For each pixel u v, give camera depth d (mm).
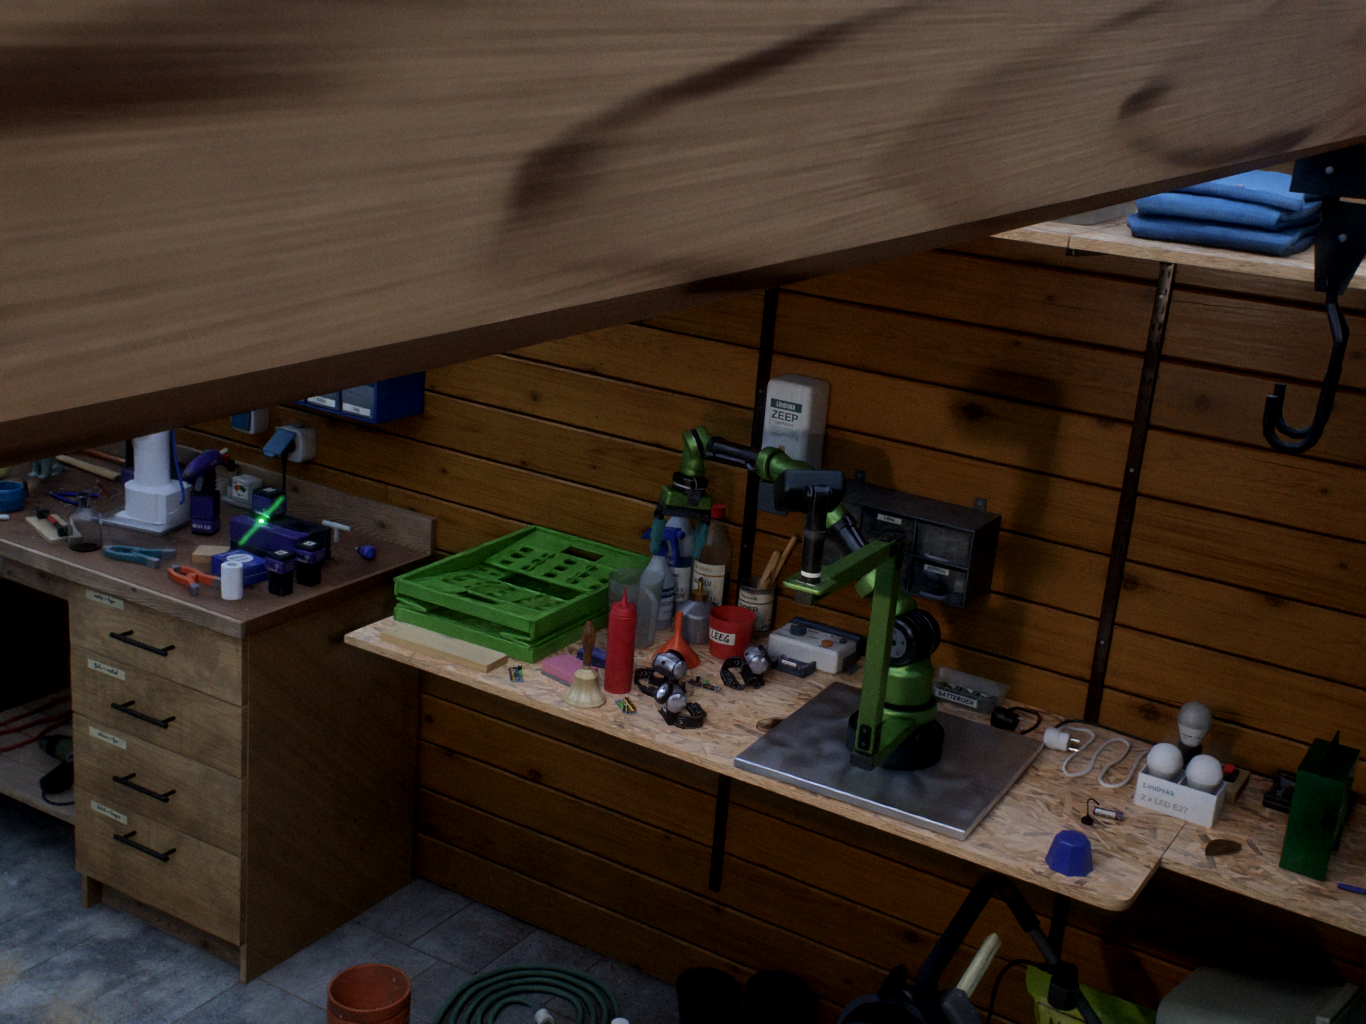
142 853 3740
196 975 3700
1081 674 3095
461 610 3189
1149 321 2884
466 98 84
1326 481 2790
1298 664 2882
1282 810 2802
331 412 3731
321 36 74
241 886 3591
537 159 91
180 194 69
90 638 3670
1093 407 2969
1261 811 2803
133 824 3734
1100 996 3109
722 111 109
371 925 3942
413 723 3993
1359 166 1441
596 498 3601
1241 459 2854
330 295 78
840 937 3516
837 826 3458
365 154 78
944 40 142
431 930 3943
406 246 82
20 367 64
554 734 3815
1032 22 161
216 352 72
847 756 2817
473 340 91
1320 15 303
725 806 3586
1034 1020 3312
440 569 3373
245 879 3597
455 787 4019
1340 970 2965
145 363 69
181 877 3686
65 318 65
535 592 3339
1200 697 2985
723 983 3676
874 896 3447
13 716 4374
